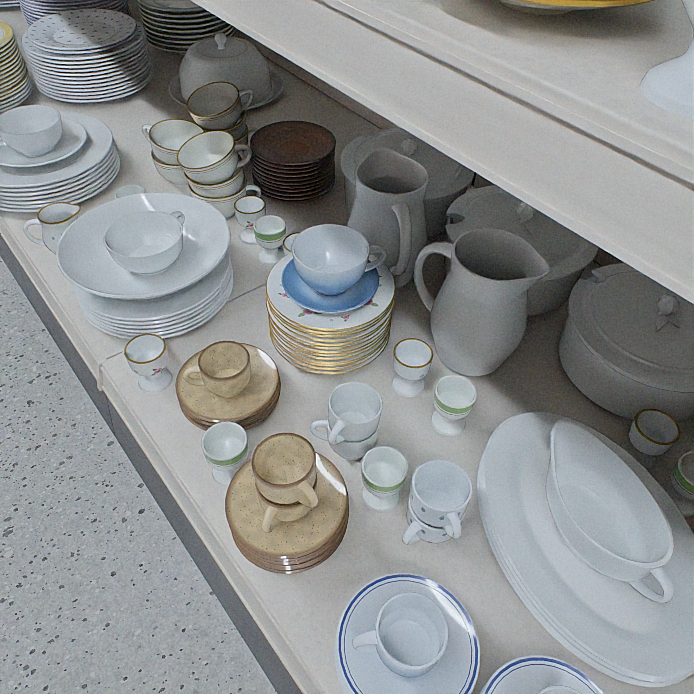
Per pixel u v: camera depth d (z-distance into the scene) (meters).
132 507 0.806
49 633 0.697
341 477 0.604
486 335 0.692
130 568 0.751
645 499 0.563
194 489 0.651
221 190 0.912
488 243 0.715
